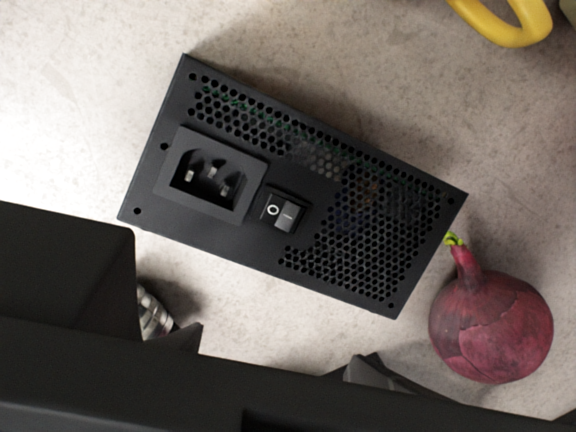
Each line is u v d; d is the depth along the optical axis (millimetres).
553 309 361
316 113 276
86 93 249
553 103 304
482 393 375
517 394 383
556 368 382
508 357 273
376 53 271
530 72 294
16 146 250
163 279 291
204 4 246
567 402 397
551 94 301
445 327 293
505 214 324
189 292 297
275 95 268
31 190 259
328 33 263
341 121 280
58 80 244
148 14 242
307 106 274
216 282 298
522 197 322
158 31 246
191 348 110
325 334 327
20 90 242
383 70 275
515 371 278
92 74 246
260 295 308
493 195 317
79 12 236
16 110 245
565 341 374
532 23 193
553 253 343
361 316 328
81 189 264
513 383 378
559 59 295
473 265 281
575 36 292
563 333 371
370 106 281
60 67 242
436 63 280
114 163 263
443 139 297
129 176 267
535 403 390
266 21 254
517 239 333
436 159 301
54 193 262
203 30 250
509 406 385
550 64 295
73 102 249
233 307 307
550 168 319
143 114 257
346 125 282
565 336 372
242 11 250
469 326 281
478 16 226
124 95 252
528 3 191
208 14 248
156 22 244
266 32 256
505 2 276
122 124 257
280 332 320
